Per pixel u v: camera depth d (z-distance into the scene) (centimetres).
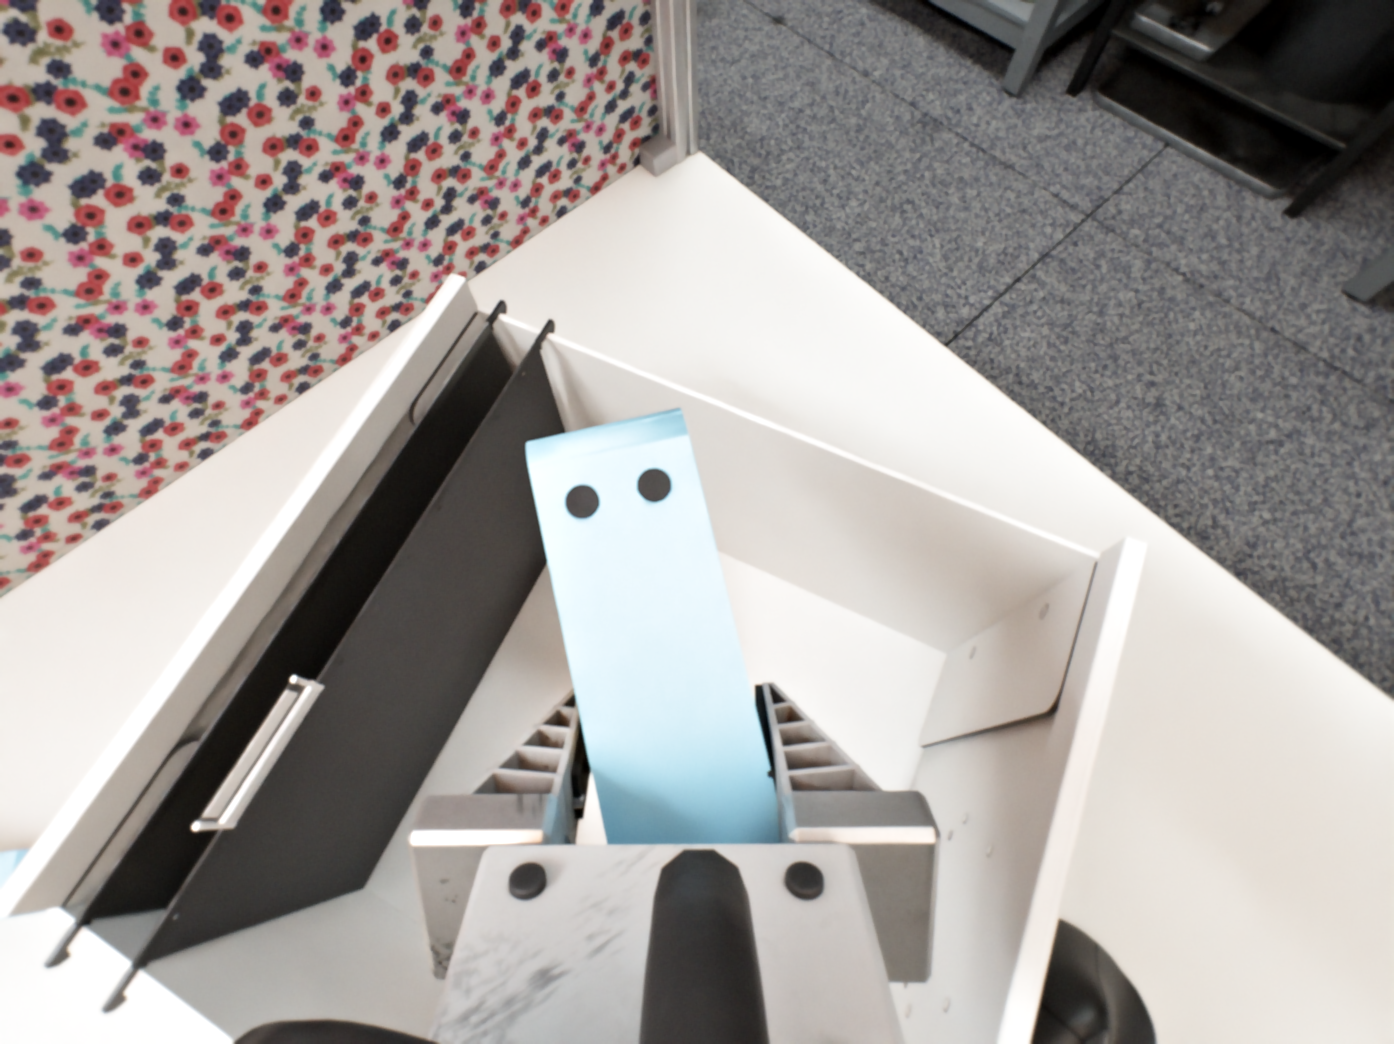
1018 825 33.6
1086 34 211.2
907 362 69.6
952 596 47.8
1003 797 36.7
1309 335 166.7
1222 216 181.8
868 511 42.9
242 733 37.1
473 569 47.7
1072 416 162.8
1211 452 157.0
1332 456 154.8
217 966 34.6
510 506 49.2
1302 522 149.6
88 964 54.1
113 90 45.7
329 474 37.8
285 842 39.0
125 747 32.6
